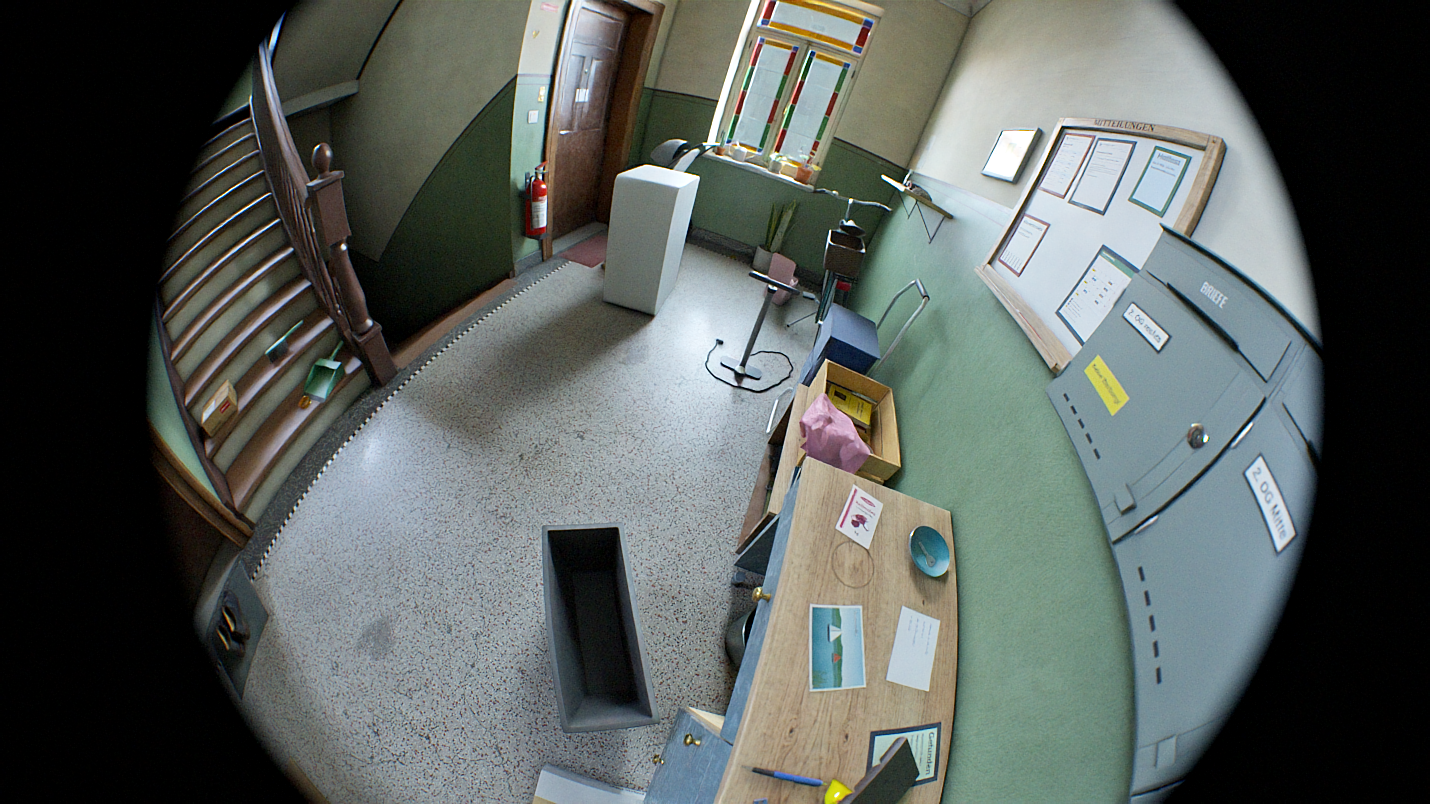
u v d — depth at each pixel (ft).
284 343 2.280
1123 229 1.125
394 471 3.292
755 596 1.841
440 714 1.698
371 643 1.776
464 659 2.283
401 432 3.693
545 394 5.103
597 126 7.626
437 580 2.729
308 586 1.615
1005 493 1.877
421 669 1.942
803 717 1.186
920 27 4.854
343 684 1.182
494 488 3.808
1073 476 1.340
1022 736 0.741
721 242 11.009
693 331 7.316
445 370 4.710
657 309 7.255
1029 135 2.216
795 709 1.212
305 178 1.458
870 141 7.665
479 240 6.513
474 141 4.786
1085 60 1.059
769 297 5.682
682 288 8.459
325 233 1.987
